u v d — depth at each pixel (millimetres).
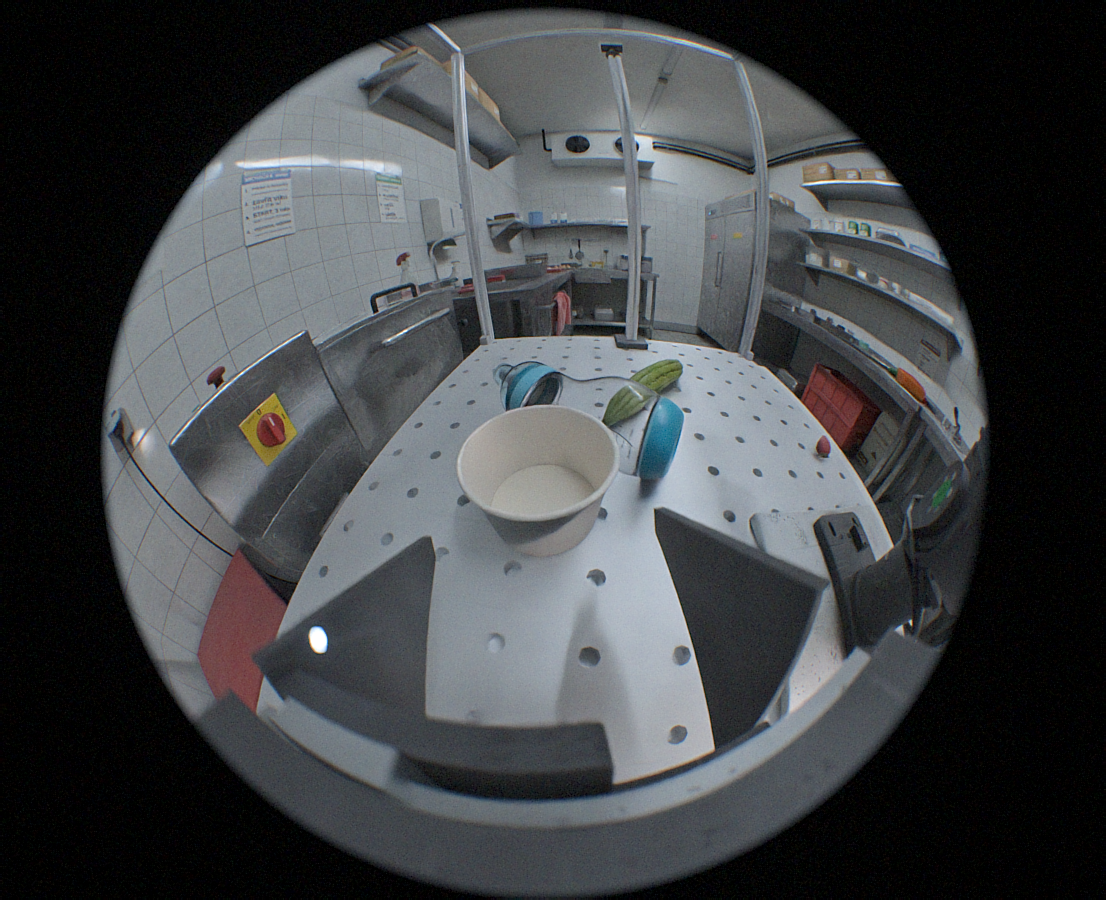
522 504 185
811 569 105
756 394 300
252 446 159
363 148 312
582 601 135
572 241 2634
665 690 87
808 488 165
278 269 332
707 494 182
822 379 1060
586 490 190
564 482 198
